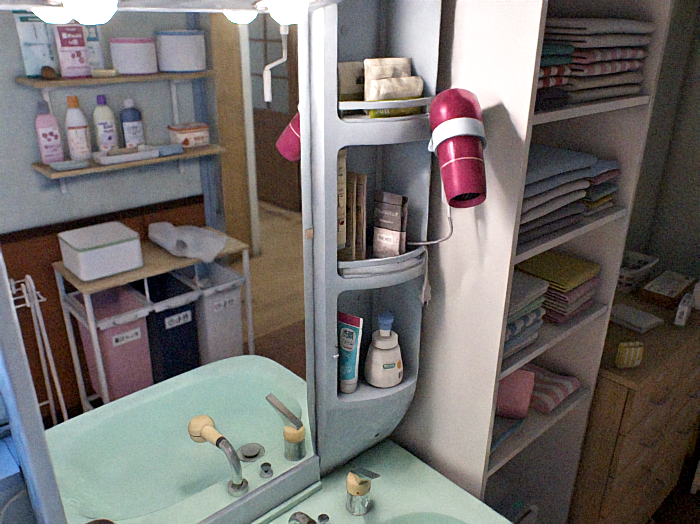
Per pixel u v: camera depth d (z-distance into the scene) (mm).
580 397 1680
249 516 1254
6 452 988
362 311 1409
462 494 1366
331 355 1234
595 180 1378
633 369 1700
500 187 1132
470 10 1080
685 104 2397
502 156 1111
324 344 1221
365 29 1158
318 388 1283
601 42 1174
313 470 1357
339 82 1086
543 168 1190
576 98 1204
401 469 1441
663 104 2307
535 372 1756
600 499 1825
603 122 1487
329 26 982
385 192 1202
